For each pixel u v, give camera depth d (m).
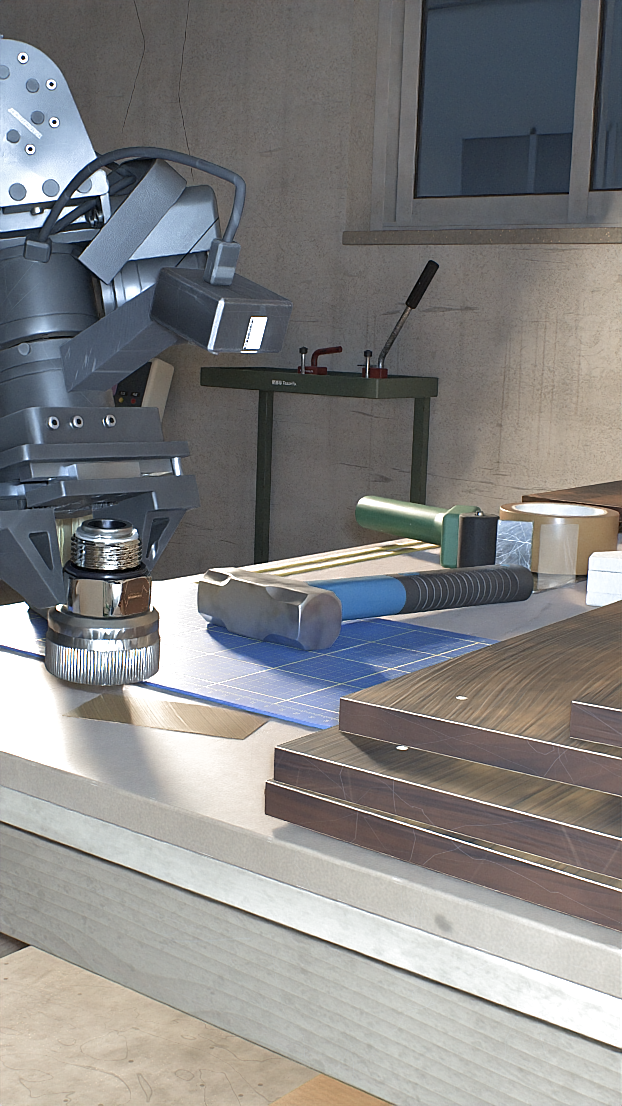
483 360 2.874
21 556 0.647
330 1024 0.607
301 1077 1.909
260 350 0.593
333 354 3.105
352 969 0.596
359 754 0.575
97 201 0.677
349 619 0.961
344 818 0.560
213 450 3.351
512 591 1.061
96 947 0.695
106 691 0.783
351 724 0.603
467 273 2.877
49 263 0.664
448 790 0.535
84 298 0.675
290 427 3.200
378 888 0.539
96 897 0.692
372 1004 0.592
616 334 2.690
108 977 0.692
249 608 0.906
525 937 0.501
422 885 0.528
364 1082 0.599
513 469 2.857
